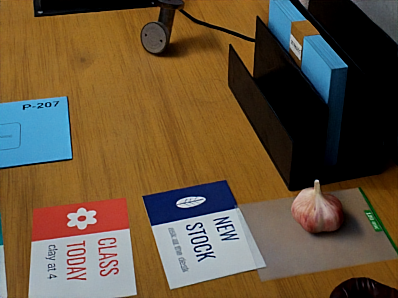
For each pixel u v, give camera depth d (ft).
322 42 2.938
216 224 2.669
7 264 2.473
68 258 2.500
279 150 2.908
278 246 2.595
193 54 3.777
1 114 3.214
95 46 3.805
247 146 3.100
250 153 3.058
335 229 2.629
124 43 3.847
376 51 2.878
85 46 3.801
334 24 3.220
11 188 2.805
